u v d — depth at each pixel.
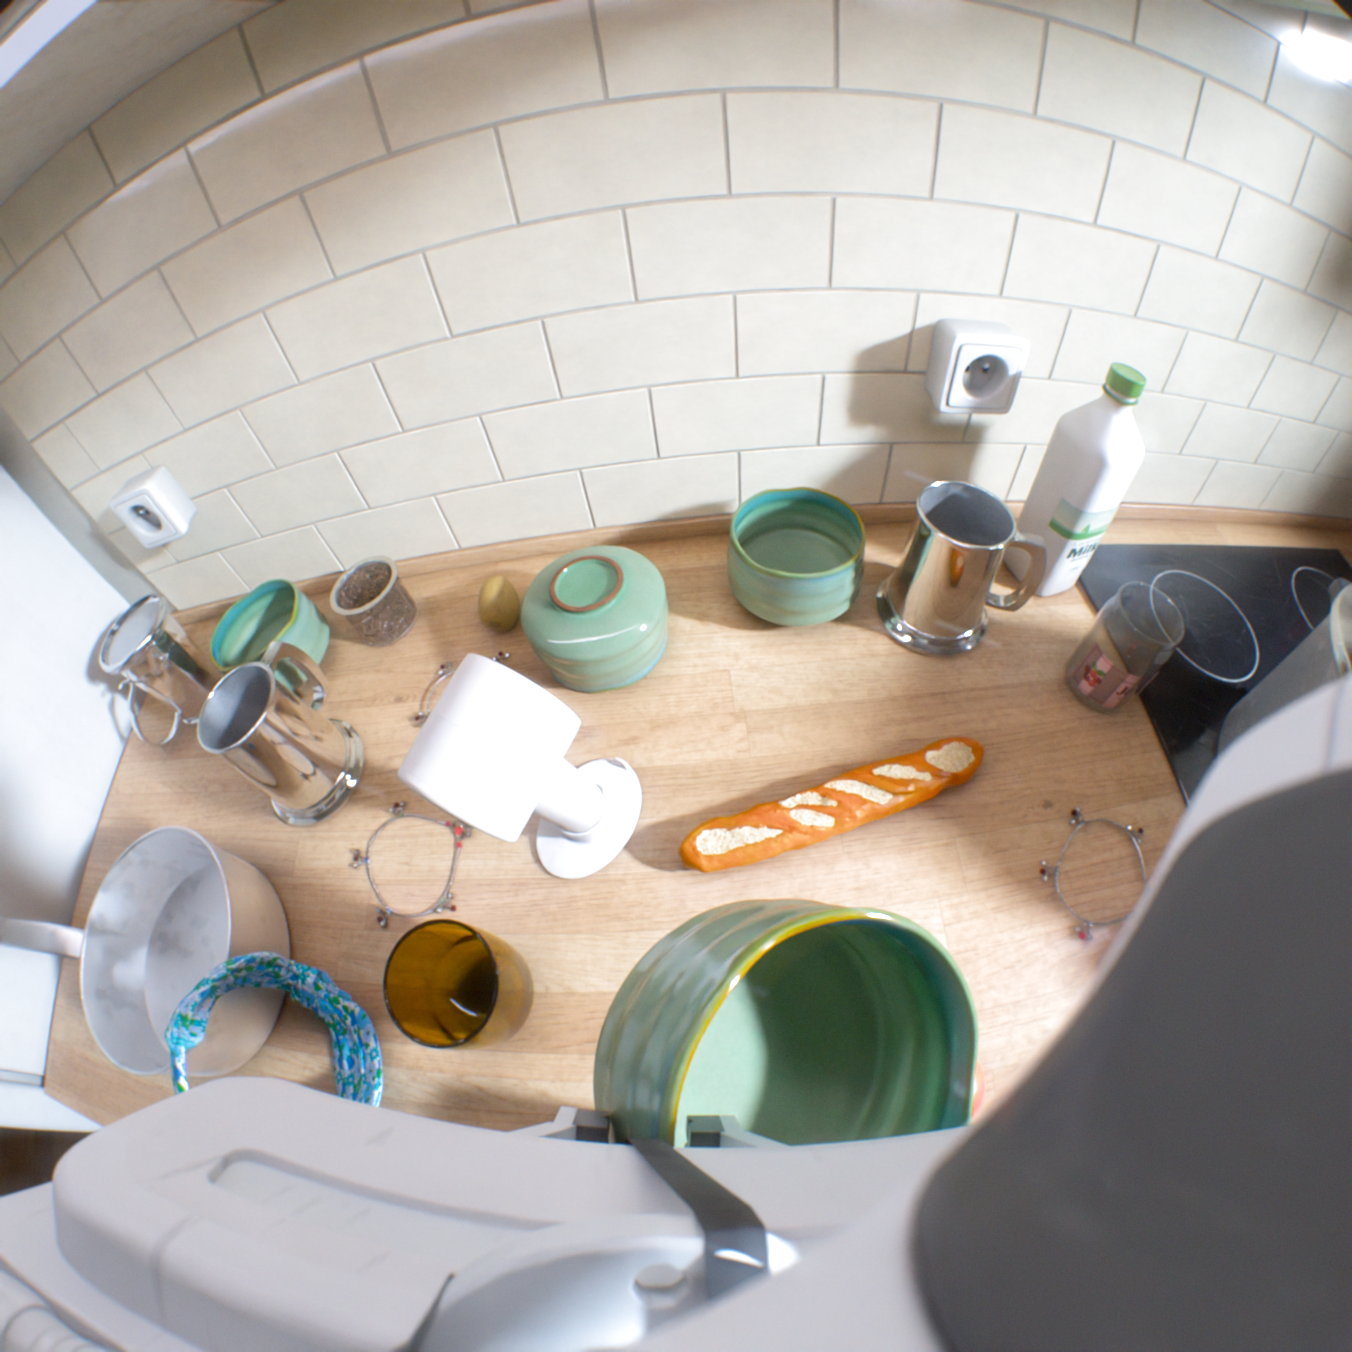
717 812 0.419
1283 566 0.485
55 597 0.427
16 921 0.287
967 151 0.265
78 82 0.100
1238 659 0.426
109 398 0.346
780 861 0.394
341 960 0.376
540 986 0.361
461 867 0.413
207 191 0.238
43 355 0.285
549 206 0.307
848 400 0.452
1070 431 0.376
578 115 0.255
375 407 0.424
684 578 0.548
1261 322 0.317
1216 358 0.363
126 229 0.235
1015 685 0.449
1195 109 0.188
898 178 0.289
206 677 0.512
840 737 0.442
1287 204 0.217
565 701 0.485
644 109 0.255
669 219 0.321
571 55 0.221
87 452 0.383
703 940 0.164
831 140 0.271
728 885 0.389
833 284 0.363
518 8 0.191
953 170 0.279
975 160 0.269
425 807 0.443
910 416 0.463
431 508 0.526
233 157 0.225
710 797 0.426
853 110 0.252
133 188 0.213
